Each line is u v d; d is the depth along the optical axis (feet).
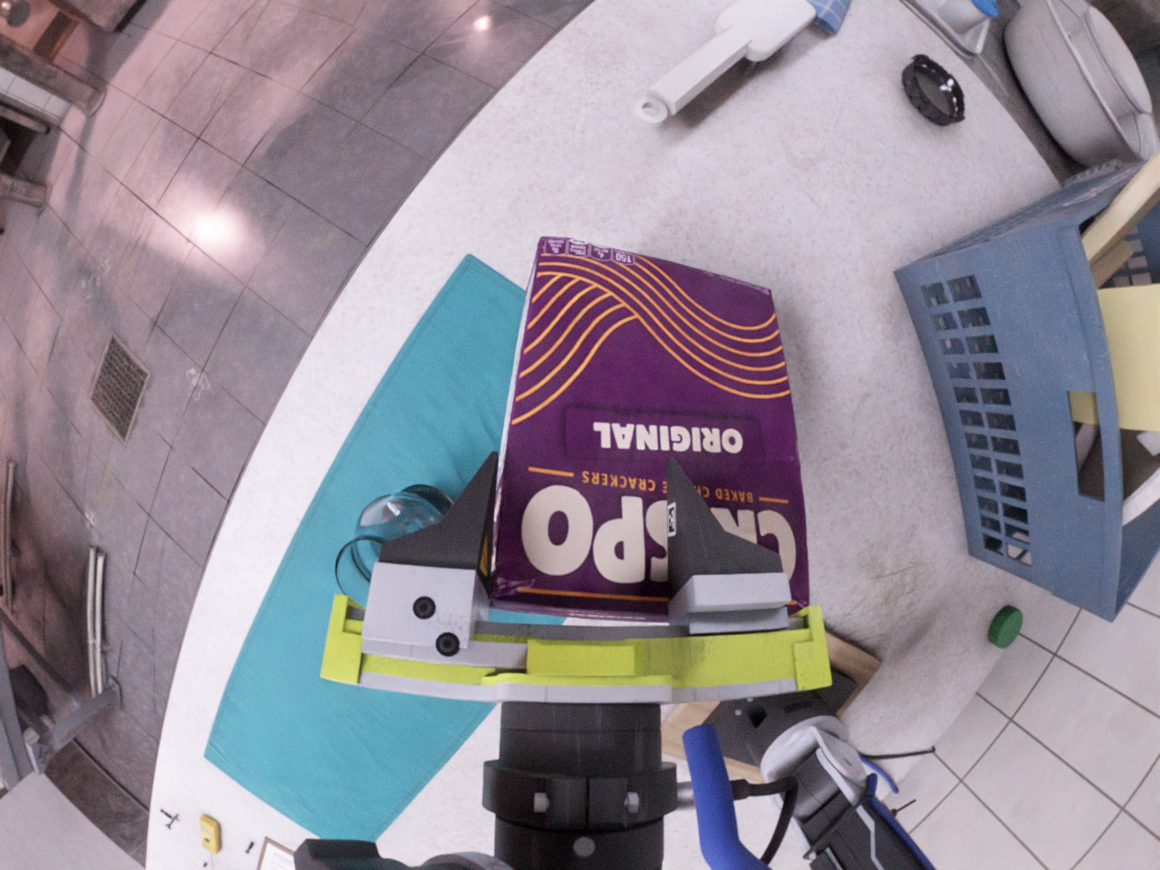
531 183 1.207
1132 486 0.652
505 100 1.169
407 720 1.383
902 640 1.456
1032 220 0.789
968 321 1.306
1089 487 0.926
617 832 0.336
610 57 1.162
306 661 1.341
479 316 1.244
